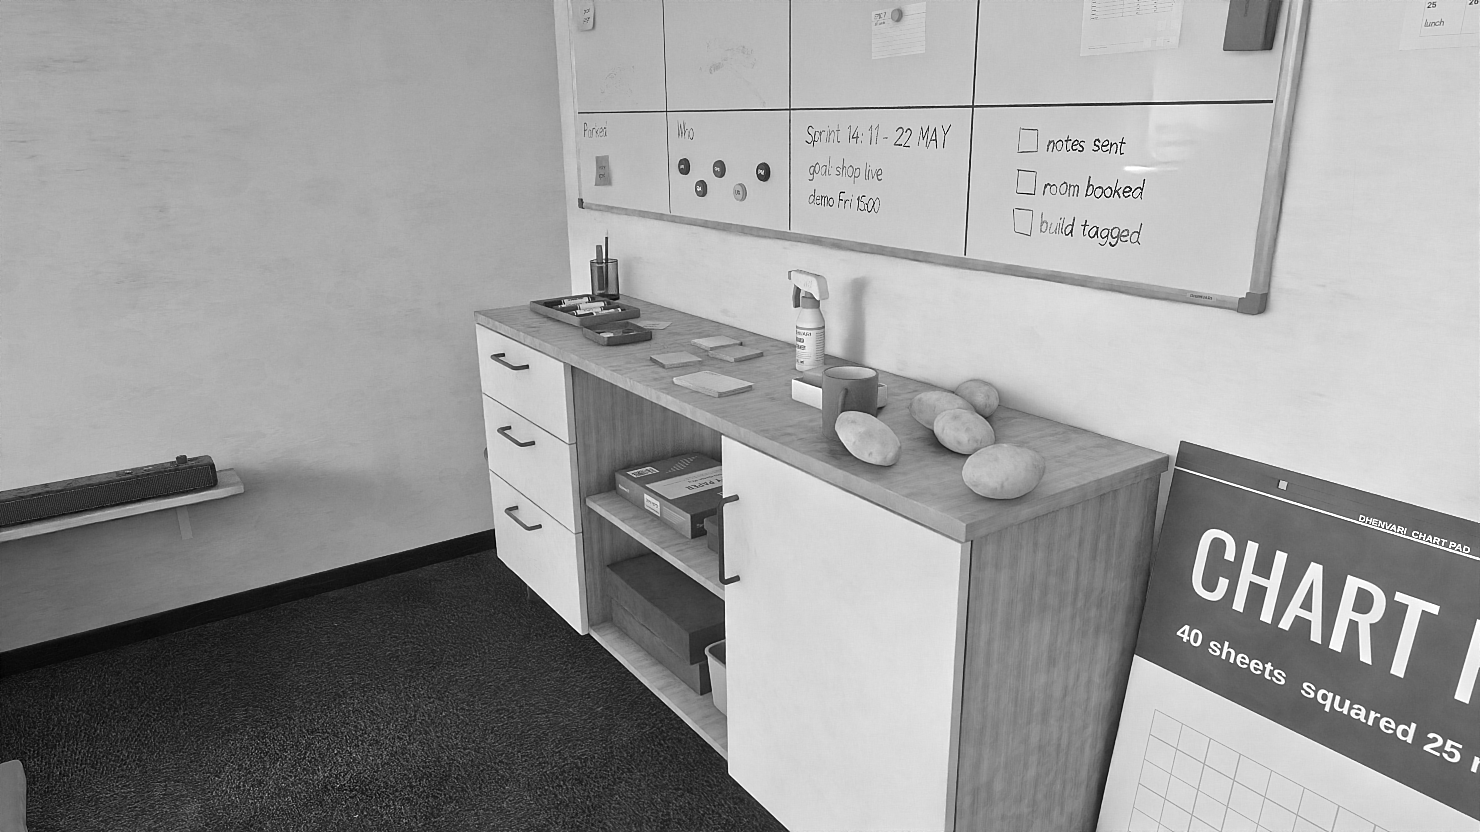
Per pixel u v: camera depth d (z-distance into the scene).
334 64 2.403
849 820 1.449
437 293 2.678
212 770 1.967
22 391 2.205
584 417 2.077
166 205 2.275
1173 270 1.298
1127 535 1.349
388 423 2.686
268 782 1.929
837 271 1.886
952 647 1.197
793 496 1.420
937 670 1.227
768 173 1.978
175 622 2.494
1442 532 1.094
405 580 2.756
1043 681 1.318
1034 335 1.524
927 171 1.628
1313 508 1.205
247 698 2.209
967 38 1.511
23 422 2.219
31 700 2.216
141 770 1.971
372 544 2.741
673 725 2.085
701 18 2.084
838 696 1.416
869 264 1.807
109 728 2.109
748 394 1.671
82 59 2.125
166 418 2.379
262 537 2.571
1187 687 1.344
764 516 1.493
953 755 1.244
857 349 1.878
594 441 2.104
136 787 1.921
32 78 2.085
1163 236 1.301
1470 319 1.043
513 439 2.246
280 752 2.019
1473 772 1.076
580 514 2.130
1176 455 1.358
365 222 2.530
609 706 2.155
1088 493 1.264
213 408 2.432
